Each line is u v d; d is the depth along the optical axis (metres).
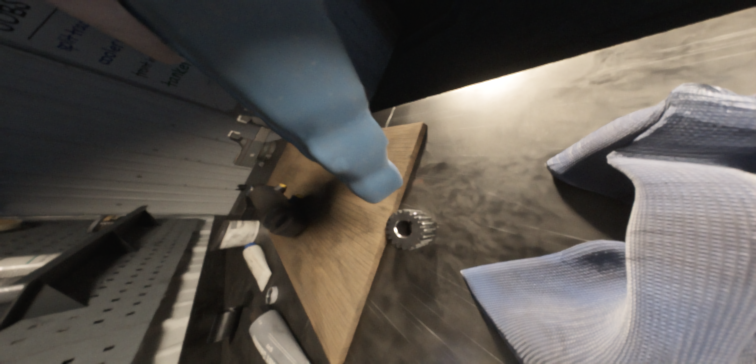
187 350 0.328
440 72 1.547
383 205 0.176
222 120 1.123
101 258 0.514
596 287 0.077
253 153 0.794
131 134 0.888
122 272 0.479
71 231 0.611
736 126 0.052
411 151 0.178
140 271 0.495
